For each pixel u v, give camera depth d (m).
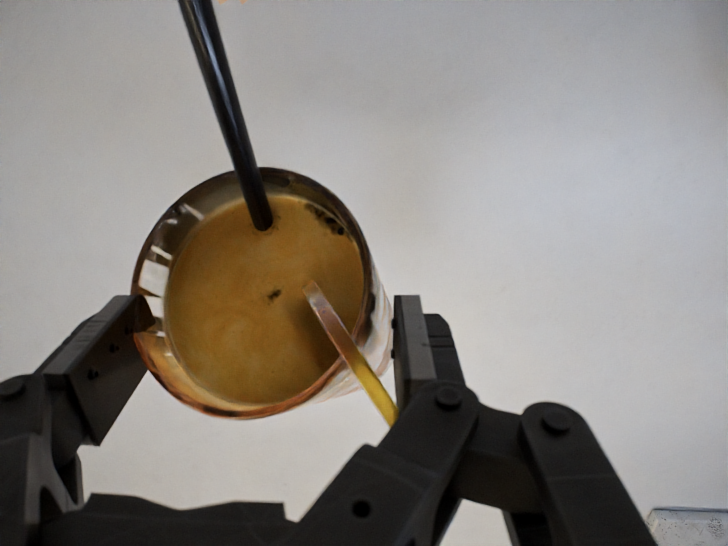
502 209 0.378
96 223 0.446
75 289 0.482
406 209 0.391
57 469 0.089
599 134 0.343
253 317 0.129
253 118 0.381
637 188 0.353
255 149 0.391
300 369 0.124
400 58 0.345
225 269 0.133
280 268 0.131
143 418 0.542
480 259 0.397
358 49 0.347
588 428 0.075
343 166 0.385
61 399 0.089
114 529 0.060
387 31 0.339
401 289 0.420
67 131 0.412
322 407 0.488
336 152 0.381
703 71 0.312
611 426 0.442
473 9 0.324
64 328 0.507
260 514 0.064
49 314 0.503
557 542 0.061
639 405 0.428
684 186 0.346
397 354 0.107
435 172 0.375
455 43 0.335
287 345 0.126
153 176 0.416
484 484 0.081
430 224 0.393
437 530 0.079
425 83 0.350
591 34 0.317
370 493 0.059
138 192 0.425
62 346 0.105
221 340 0.129
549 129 0.348
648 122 0.333
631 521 0.059
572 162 0.354
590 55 0.322
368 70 0.352
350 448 0.505
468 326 0.424
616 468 0.461
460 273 0.405
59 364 0.093
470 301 0.414
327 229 0.132
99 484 0.611
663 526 0.463
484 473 0.079
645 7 0.303
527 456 0.073
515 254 0.391
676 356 0.402
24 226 0.462
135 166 0.415
